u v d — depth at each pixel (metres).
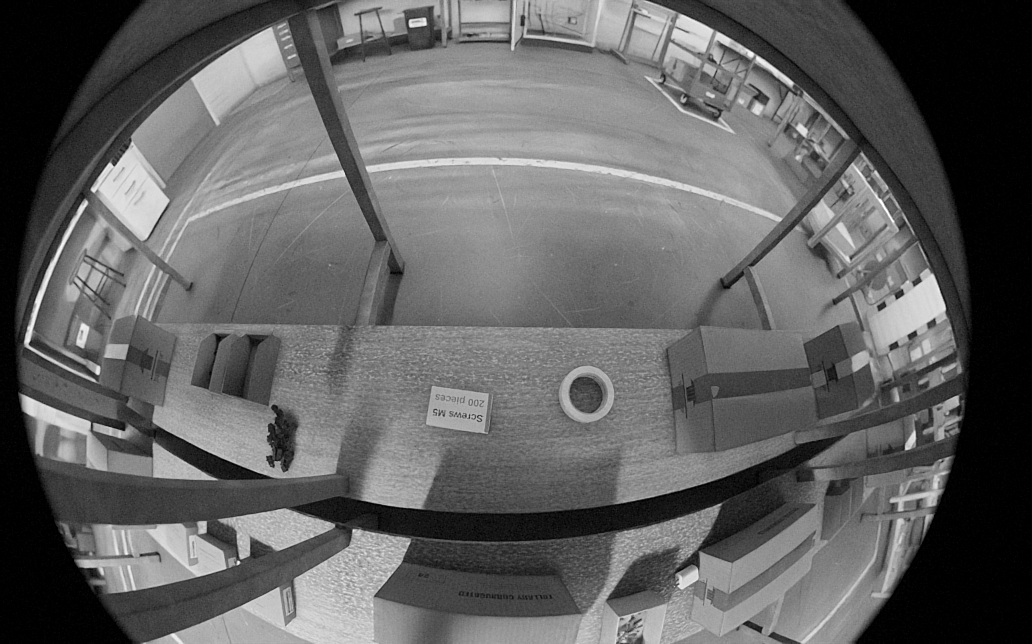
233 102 1.932
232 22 0.084
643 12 1.339
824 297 0.879
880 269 0.484
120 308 0.814
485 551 0.421
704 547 0.392
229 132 1.607
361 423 0.512
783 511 0.361
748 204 1.098
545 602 0.296
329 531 0.394
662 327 0.790
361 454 0.488
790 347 0.441
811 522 0.271
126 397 0.445
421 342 0.580
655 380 0.550
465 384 0.548
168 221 1.105
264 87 2.232
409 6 1.789
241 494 0.197
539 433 0.512
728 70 1.175
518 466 0.488
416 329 0.591
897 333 0.529
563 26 2.032
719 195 1.092
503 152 1.107
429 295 0.822
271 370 0.534
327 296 0.821
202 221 1.038
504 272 0.854
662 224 0.964
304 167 1.126
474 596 0.312
